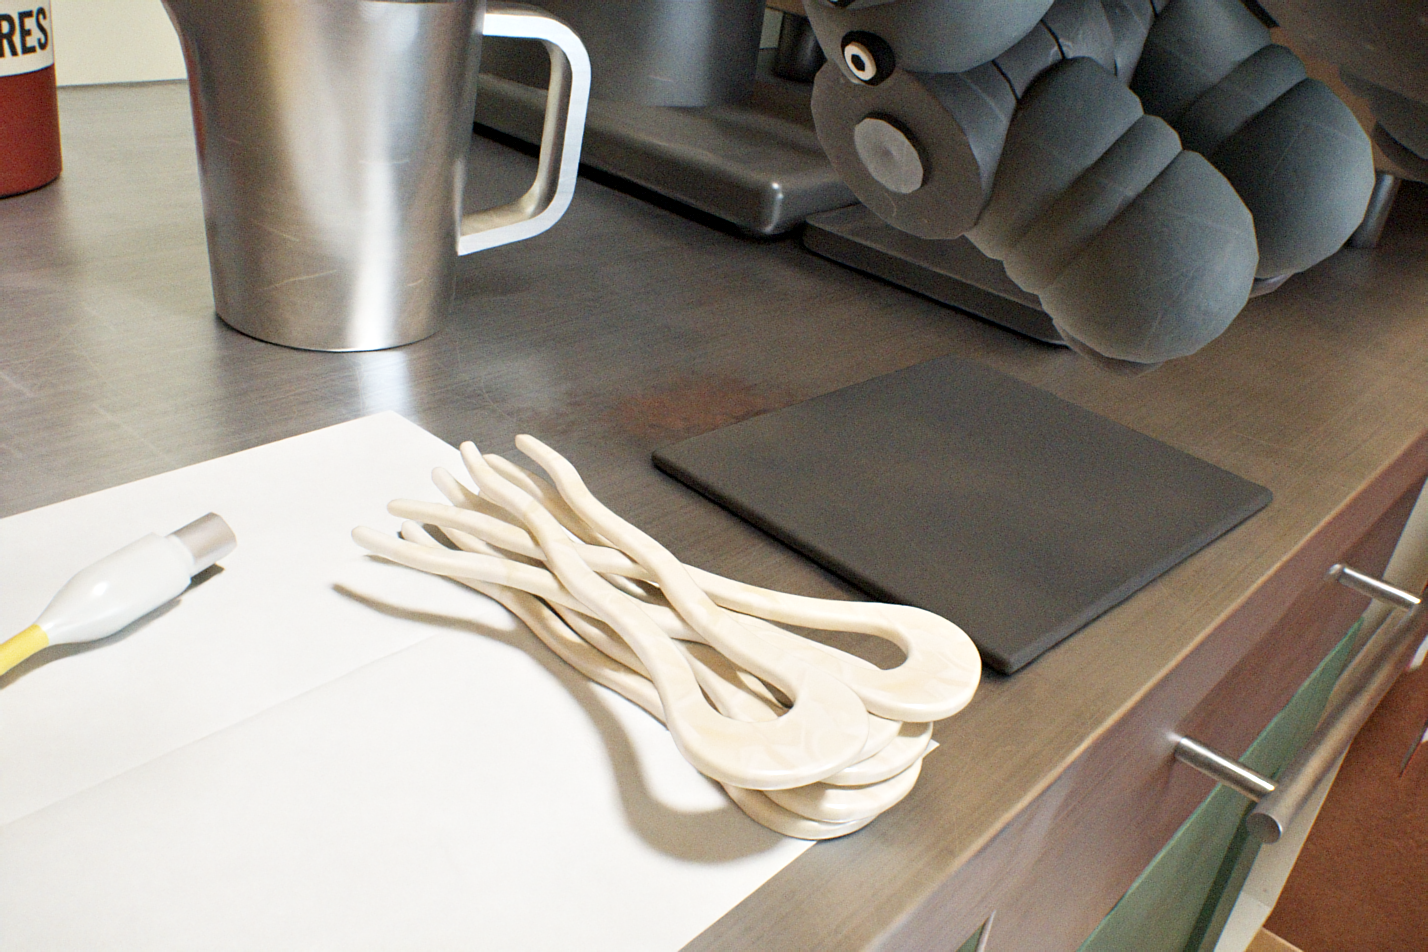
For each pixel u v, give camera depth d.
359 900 0.208
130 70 0.633
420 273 0.394
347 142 0.359
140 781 0.224
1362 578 0.587
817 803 0.231
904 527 0.335
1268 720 0.607
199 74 0.359
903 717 0.240
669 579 0.261
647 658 0.237
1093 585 0.322
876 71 0.077
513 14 0.397
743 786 0.212
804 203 0.549
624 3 0.598
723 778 0.212
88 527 0.290
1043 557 0.331
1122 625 0.316
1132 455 0.396
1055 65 0.080
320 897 0.207
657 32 0.607
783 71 0.903
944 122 0.077
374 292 0.386
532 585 0.263
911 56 0.076
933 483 0.360
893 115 0.080
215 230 0.383
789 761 0.214
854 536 0.327
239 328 0.394
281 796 0.226
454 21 0.362
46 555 0.279
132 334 0.384
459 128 0.384
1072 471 0.380
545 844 0.224
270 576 0.284
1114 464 0.388
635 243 0.527
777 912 0.218
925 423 0.395
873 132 0.082
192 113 0.373
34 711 0.236
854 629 0.265
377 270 0.383
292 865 0.212
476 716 0.252
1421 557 1.157
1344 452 0.435
